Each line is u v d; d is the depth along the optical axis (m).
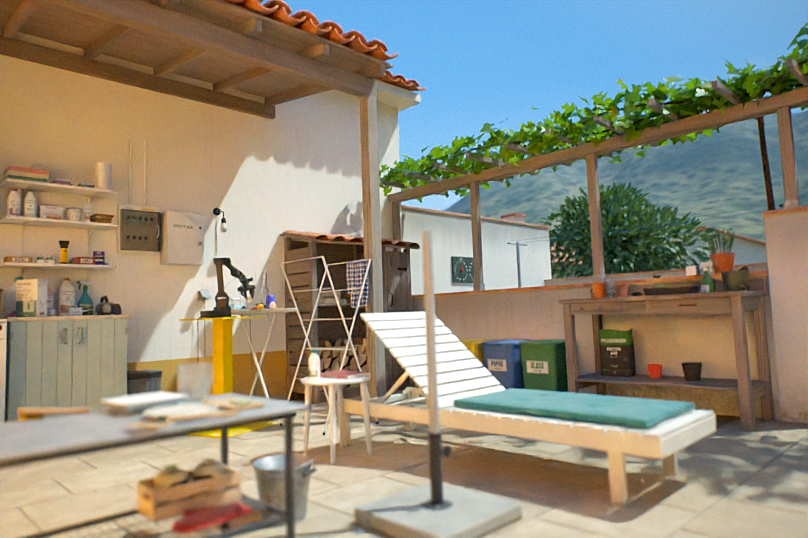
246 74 4.878
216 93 5.288
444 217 7.437
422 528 1.957
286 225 5.762
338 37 4.104
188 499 1.912
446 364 3.350
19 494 2.740
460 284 7.546
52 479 3.003
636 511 2.223
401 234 6.871
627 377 4.304
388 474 2.861
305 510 2.271
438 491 2.174
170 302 4.893
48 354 3.840
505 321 5.454
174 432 1.641
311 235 5.345
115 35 4.028
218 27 3.679
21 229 4.184
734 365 4.035
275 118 5.779
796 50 3.641
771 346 3.877
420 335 3.511
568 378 4.396
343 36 4.176
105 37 4.191
